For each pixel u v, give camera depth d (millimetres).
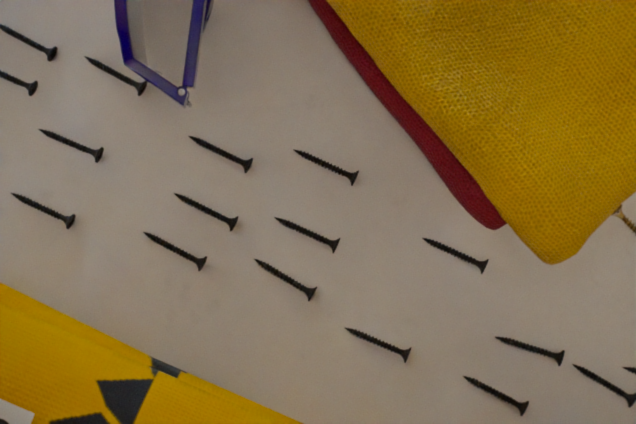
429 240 506
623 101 490
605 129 489
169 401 439
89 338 468
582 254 508
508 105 480
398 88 484
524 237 485
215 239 508
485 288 507
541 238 480
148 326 507
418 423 505
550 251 482
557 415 505
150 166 509
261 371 506
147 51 511
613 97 490
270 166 509
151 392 439
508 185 474
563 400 506
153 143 509
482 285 507
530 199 474
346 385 506
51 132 507
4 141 509
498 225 496
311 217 508
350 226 508
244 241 508
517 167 472
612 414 505
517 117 478
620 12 489
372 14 475
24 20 511
